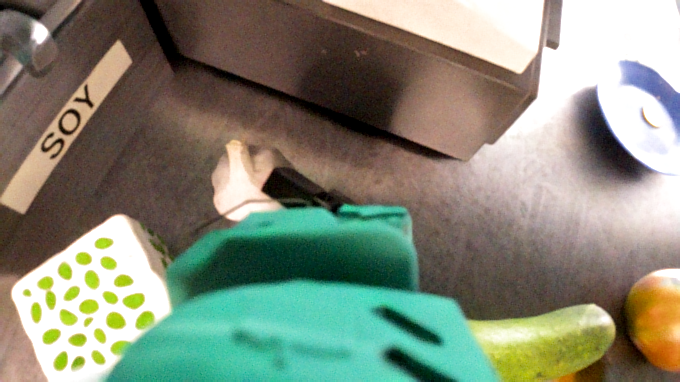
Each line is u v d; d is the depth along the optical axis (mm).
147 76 259
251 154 225
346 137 286
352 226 88
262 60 263
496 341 199
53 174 205
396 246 86
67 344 167
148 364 51
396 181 275
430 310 77
